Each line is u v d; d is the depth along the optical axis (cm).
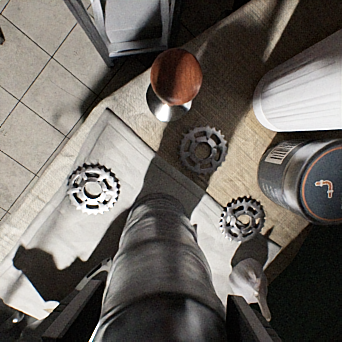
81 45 101.3
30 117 106.0
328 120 14.7
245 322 6.9
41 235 24.4
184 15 102.5
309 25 22.3
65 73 103.3
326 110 14.0
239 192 25.6
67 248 25.1
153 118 22.9
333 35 13.5
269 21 21.8
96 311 8.4
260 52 22.4
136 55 93.7
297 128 19.1
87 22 63.3
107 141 22.8
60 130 108.6
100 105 22.3
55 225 24.3
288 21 22.0
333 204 18.8
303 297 35.4
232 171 25.0
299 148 19.7
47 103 105.4
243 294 23.7
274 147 23.6
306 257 39.7
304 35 22.4
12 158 109.6
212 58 22.1
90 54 102.4
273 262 28.2
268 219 26.7
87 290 8.0
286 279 39.9
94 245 25.3
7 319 21.6
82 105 107.0
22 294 25.8
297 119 17.3
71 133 109.4
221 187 25.3
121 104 22.3
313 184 18.2
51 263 25.3
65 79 103.8
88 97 106.5
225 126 23.8
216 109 23.3
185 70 13.5
